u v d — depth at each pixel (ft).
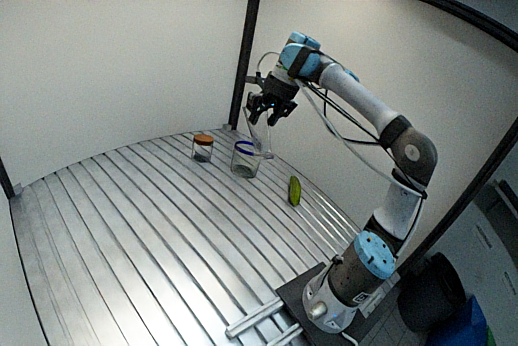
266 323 1.679
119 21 0.910
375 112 0.531
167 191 2.144
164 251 1.866
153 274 1.786
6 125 1.445
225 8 0.918
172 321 1.661
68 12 0.623
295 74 0.644
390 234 1.079
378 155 1.404
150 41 1.256
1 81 0.978
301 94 1.617
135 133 2.404
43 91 1.346
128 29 1.036
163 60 1.548
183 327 1.647
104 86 1.630
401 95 0.703
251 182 2.284
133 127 2.310
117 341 1.597
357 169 1.746
